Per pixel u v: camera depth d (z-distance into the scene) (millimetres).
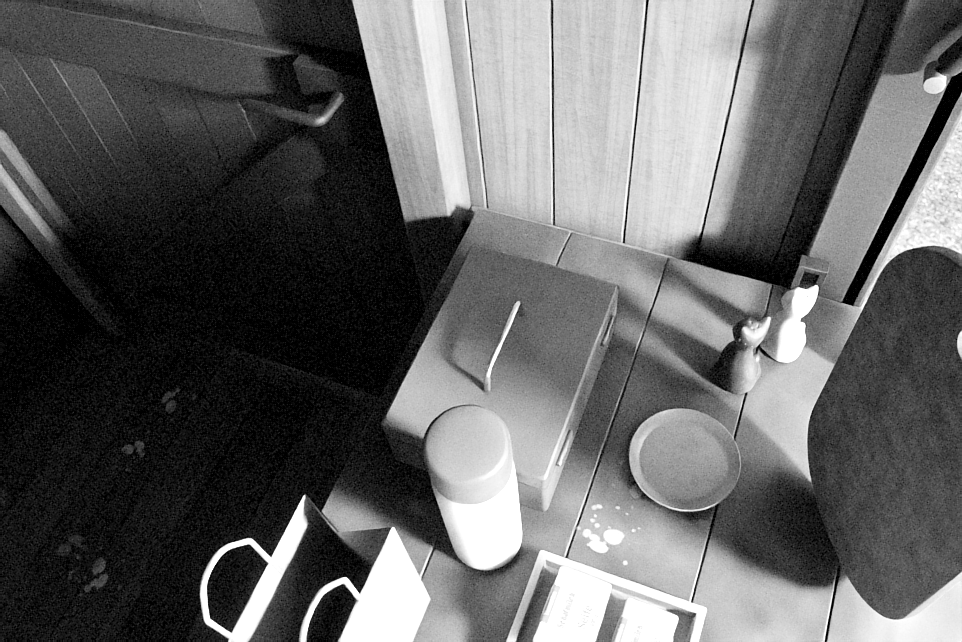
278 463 1889
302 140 1194
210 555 1775
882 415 666
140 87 1278
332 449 1900
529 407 828
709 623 784
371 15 879
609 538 837
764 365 938
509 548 795
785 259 1043
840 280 951
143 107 1322
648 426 897
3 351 1881
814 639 768
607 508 856
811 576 801
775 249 1036
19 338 1918
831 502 800
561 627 736
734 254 1073
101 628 1698
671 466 873
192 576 1751
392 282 1480
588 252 1047
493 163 1109
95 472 1906
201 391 2012
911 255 581
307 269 1564
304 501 656
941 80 662
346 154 1182
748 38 805
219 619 1695
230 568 1756
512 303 901
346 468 902
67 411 2005
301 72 1034
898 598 689
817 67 800
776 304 983
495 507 688
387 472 896
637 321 983
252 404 1982
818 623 776
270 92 1127
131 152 1456
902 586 678
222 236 1540
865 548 739
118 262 1900
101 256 1911
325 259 1505
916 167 781
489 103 1019
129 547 1796
